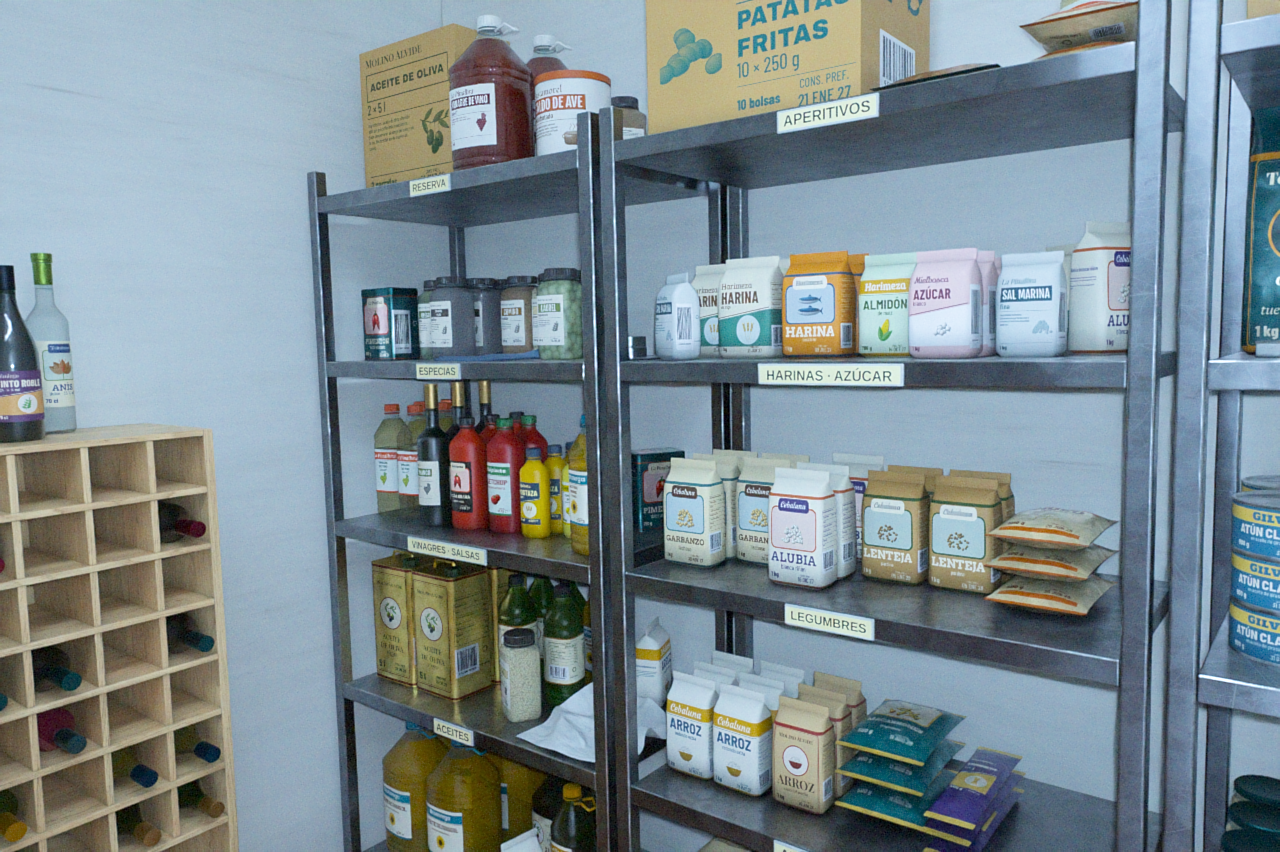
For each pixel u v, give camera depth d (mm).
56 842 1723
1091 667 1195
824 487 1513
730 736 1660
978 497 1463
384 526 2130
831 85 1429
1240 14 1413
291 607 2199
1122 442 1562
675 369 1557
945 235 1713
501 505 2015
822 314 1507
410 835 2241
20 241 1729
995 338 1410
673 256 2091
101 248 1839
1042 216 1608
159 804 1753
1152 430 1128
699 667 1812
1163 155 1098
